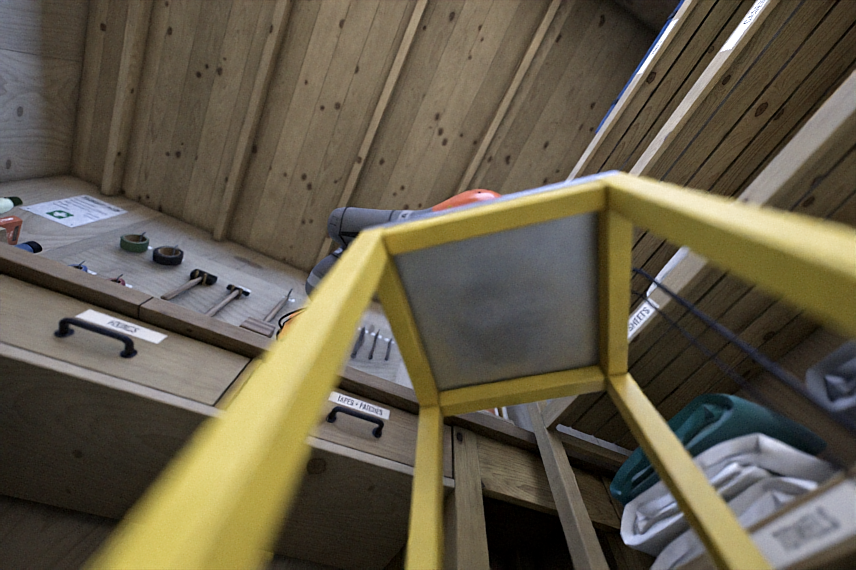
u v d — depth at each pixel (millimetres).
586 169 1212
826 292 165
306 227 1870
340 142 1723
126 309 637
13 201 1210
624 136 1161
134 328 624
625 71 1691
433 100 1681
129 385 536
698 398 553
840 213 556
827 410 241
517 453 821
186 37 1521
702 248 247
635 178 369
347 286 275
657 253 980
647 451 426
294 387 172
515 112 1727
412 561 356
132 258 1405
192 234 1750
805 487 393
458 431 784
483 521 624
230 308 1428
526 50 1620
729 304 640
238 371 652
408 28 1507
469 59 1627
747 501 443
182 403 551
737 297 633
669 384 740
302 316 242
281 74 1598
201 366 624
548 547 1057
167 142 1671
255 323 1336
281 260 1929
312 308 251
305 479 641
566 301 496
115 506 680
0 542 657
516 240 450
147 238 1463
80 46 1491
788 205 549
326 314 236
